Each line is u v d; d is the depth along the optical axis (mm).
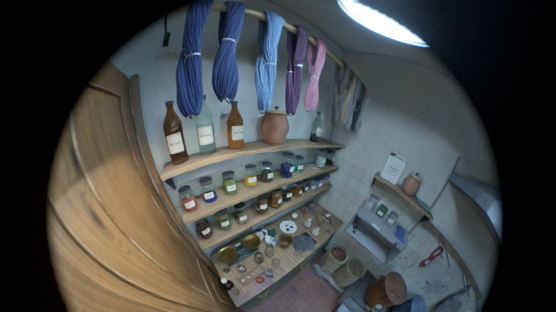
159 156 435
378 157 902
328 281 1680
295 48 203
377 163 938
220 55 132
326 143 992
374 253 1056
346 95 498
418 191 665
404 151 653
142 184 342
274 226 1460
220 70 173
